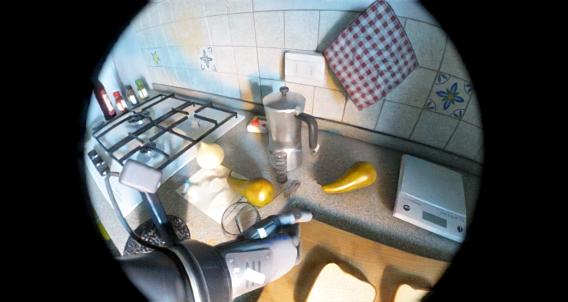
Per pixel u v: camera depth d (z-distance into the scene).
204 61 0.678
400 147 0.501
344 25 0.395
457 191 0.361
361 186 0.391
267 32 0.494
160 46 0.749
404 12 0.325
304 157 0.502
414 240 0.312
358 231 0.336
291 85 0.565
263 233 0.156
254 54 0.559
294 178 0.444
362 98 0.418
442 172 0.409
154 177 0.113
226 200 0.398
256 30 0.505
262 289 0.266
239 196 0.405
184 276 0.092
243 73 0.626
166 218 0.115
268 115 0.375
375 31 0.327
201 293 0.090
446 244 0.294
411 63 0.359
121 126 0.667
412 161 0.443
